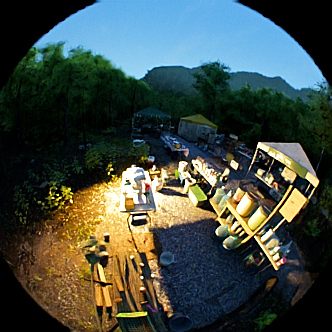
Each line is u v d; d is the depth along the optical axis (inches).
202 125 356.86
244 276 40.91
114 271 30.85
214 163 234.53
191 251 67.08
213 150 289.51
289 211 29.00
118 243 64.68
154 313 15.68
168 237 77.13
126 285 25.53
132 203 67.65
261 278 32.57
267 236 40.23
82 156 182.20
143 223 86.01
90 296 21.26
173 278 47.58
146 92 578.67
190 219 95.86
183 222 92.13
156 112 307.85
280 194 96.33
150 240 72.57
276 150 99.37
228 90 363.11
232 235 71.25
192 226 89.01
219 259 59.45
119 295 20.79
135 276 31.32
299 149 75.40
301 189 159.16
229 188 150.80
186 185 129.97
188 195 127.42
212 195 123.83
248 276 39.58
